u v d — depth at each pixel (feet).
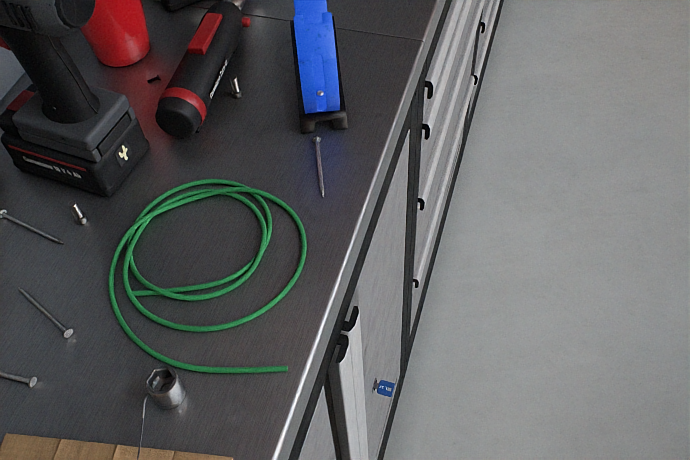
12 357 1.882
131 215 2.162
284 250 2.054
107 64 2.587
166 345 1.881
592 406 4.927
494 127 6.627
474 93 6.198
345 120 2.327
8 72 2.520
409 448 4.804
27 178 2.276
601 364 5.116
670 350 5.160
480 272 5.645
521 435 4.824
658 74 6.959
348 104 2.420
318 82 2.400
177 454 1.686
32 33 1.835
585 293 5.483
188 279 2.007
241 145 2.323
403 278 3.683
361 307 2.526
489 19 6.102
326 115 2.320
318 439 2.229
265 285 1.983
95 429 1.748
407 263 3.723
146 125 2.402
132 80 2.547
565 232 5.847
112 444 1.709
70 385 1.824
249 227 2.112
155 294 1.972
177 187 2.203
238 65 2.572
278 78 2.519
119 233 2.121
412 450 4.795
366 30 2.662
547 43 7.329
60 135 2.044
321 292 1.960
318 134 2.338
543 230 5.870
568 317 5.361
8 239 2.127
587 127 6.568
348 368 2.298
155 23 2.748
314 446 2.186
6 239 2.127
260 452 1.692
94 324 1.932
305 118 2.318
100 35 2.451
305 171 2.240
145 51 2.608
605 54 7.179
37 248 2.101
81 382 1.828
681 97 6.748
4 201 2.220
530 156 6.382
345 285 2.070
